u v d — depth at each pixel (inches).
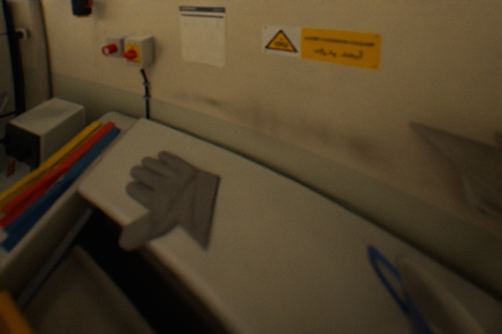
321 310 13.79
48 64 39.40
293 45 18.42
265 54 19.92
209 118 24.26
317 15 17.30
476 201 15.34
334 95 17.74
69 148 23.45
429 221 16.70
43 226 17.96
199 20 22.76
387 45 15.61
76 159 22.12
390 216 17.65
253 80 20.94
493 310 14.89
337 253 15.66
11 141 27.63
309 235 16.28
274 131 20.74
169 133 24.91
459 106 14.75
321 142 18.88
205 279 14.49
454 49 14.30
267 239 15.96
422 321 12.31
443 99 14.97
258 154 21.95
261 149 21.71
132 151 22.79
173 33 24.94
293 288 14.29
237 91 22.00
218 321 15.80
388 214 17.68
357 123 17.37
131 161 21.67
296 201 18.05
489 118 14.37
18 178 35.71
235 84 21.98
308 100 18.76
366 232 16.77
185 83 25.21
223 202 17.86
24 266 17.33
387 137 16.68
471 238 15.99
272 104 20.39
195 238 15.84
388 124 16.49
